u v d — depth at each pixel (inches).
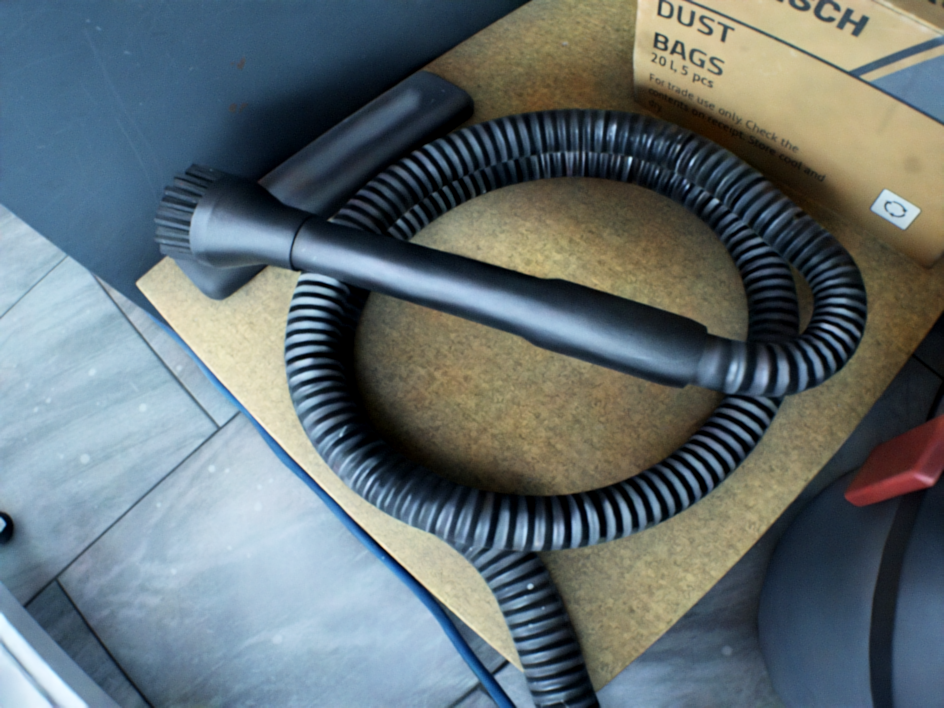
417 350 16.59
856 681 10.69
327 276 14.23
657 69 16.58
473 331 16.60
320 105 18.81
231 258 14.15
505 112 19.29
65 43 11.68
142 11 12.45
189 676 20.49
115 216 16.34
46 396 25.63
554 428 15.41
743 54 14.05
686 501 13.13
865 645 10.03
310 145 18.26
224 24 14.29
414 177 15.77
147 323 26.29
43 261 28.62
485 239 17.59
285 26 15.63
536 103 19.30
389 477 12.85
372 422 16.01
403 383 16.30
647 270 16.67
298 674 20.21
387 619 20.67
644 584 13.77
